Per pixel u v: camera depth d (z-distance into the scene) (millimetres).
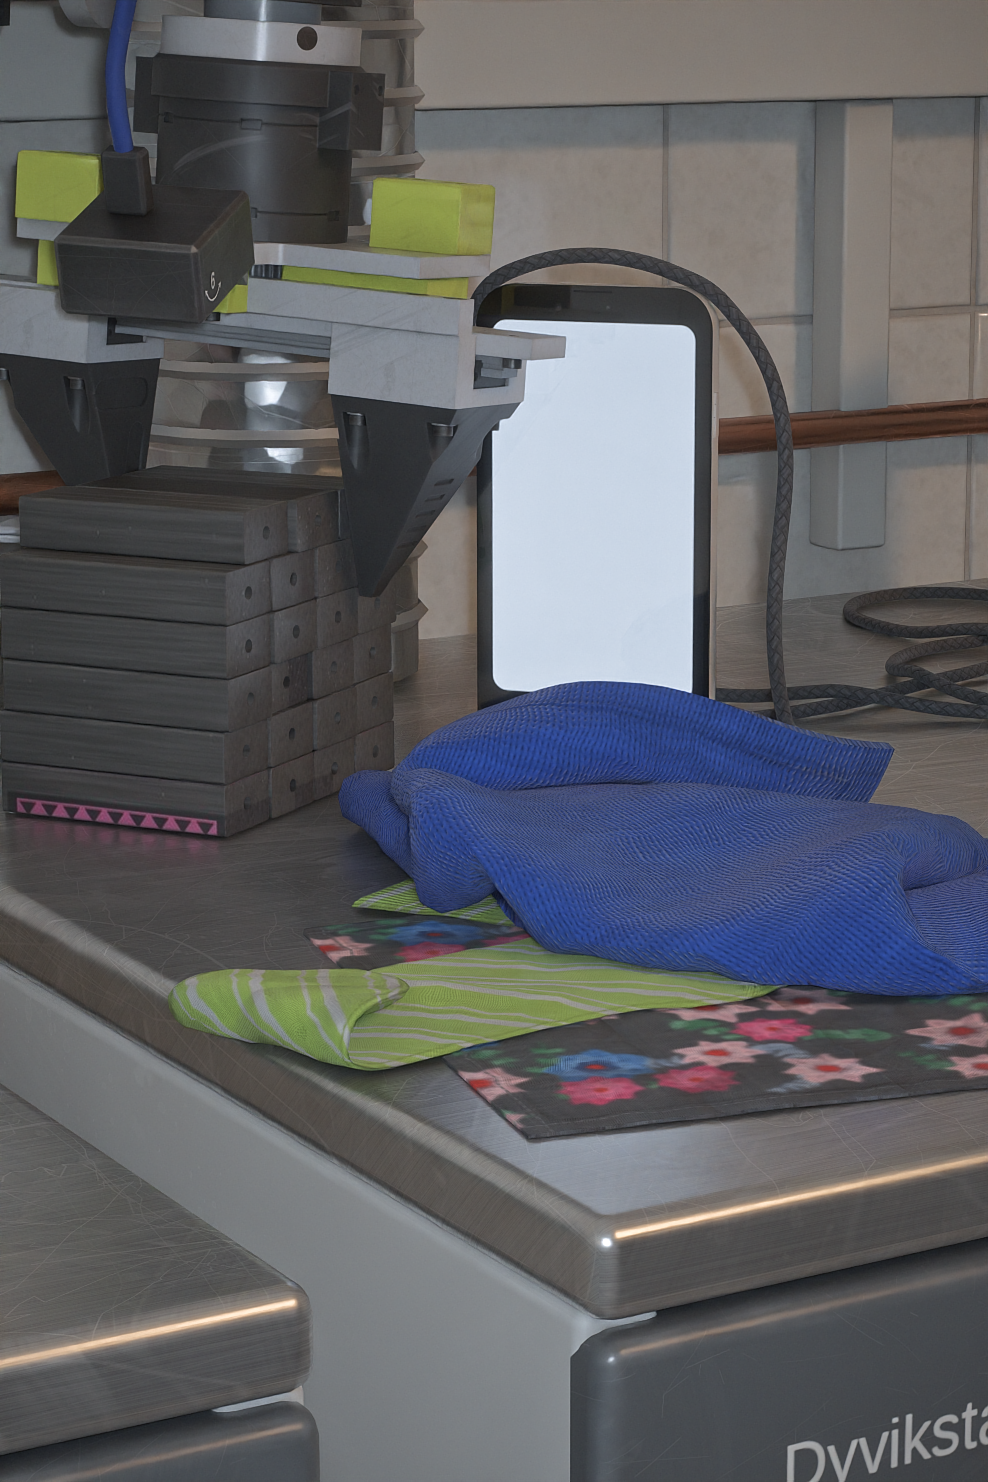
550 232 1383
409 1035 815
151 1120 883
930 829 903
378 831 975
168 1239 696
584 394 1043
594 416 1043
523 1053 810
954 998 848
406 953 892
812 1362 732
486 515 1061
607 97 1343
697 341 1028
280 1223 826
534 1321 726
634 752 954
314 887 961
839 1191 731
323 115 1025
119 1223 704
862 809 927
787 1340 728
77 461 1087
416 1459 779
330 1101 797
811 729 1158
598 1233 705
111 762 1024
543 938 872
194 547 1013
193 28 1019
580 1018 831
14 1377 642
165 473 1082
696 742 959
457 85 1310
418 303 1004
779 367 1449
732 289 1430
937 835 902
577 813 924
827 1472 740
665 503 1041
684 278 1029
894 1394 745
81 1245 692
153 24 1165
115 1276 676
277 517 1022
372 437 1025
